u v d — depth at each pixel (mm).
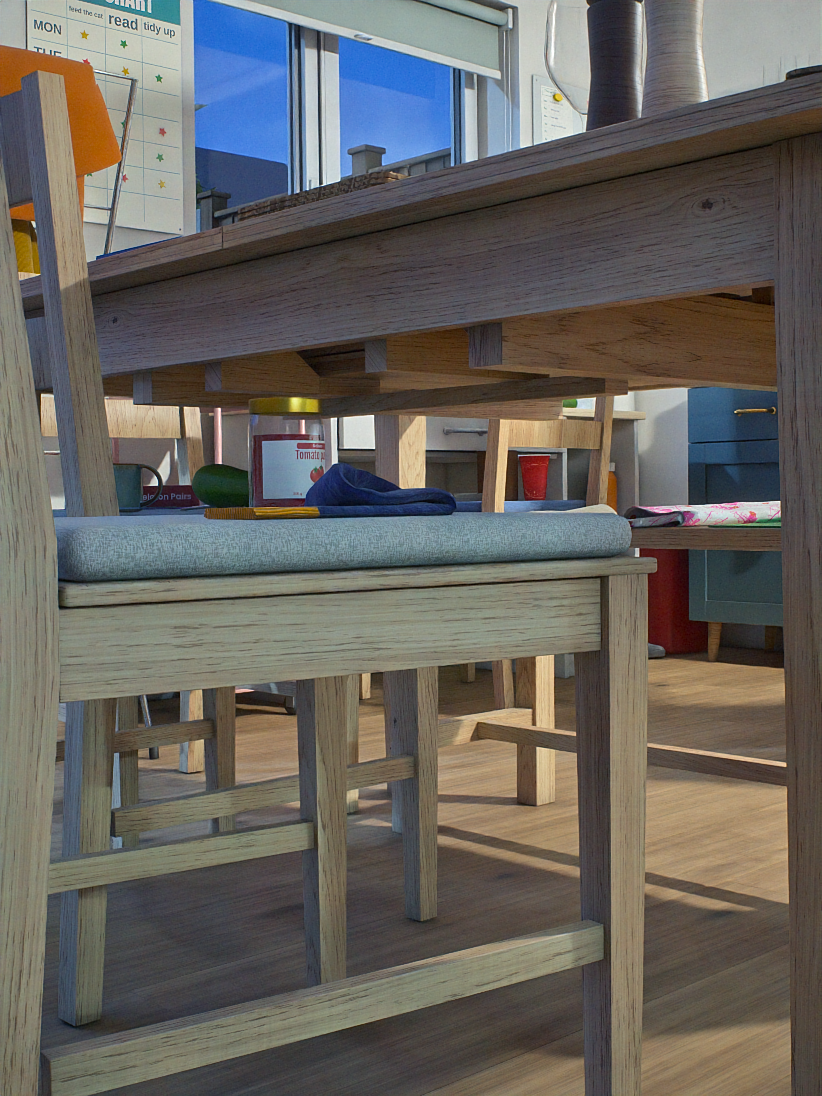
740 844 1941
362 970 1445
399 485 2251
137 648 755
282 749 2734
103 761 1305
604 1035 961
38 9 3179
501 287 1132
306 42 3961
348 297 1272
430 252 1191
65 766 1311
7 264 703
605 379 1318
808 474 928
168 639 765
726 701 3279
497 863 1862
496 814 2150
